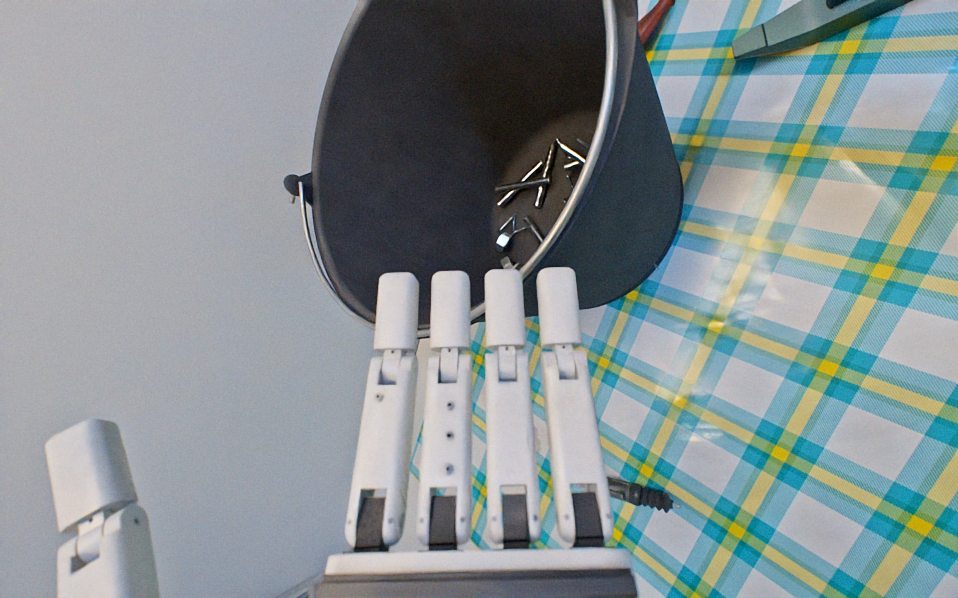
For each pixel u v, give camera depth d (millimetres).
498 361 124
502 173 496
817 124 310
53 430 319
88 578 88
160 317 345
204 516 454
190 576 471
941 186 265
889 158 282
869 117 290
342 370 528
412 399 118
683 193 370
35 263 275
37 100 249
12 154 250
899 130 279
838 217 299
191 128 312
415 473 617
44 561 349
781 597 311
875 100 288
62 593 87
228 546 497
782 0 329
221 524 476
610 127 153
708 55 364
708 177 360
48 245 277
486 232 500
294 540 585
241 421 444
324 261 307
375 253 348
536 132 465
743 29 347
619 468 402
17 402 296
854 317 291
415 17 305
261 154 356
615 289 341
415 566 84
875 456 280
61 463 101
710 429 349
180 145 311
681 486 363
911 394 270
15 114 245
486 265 474
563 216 157
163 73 288
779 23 310
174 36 285
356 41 305
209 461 433
